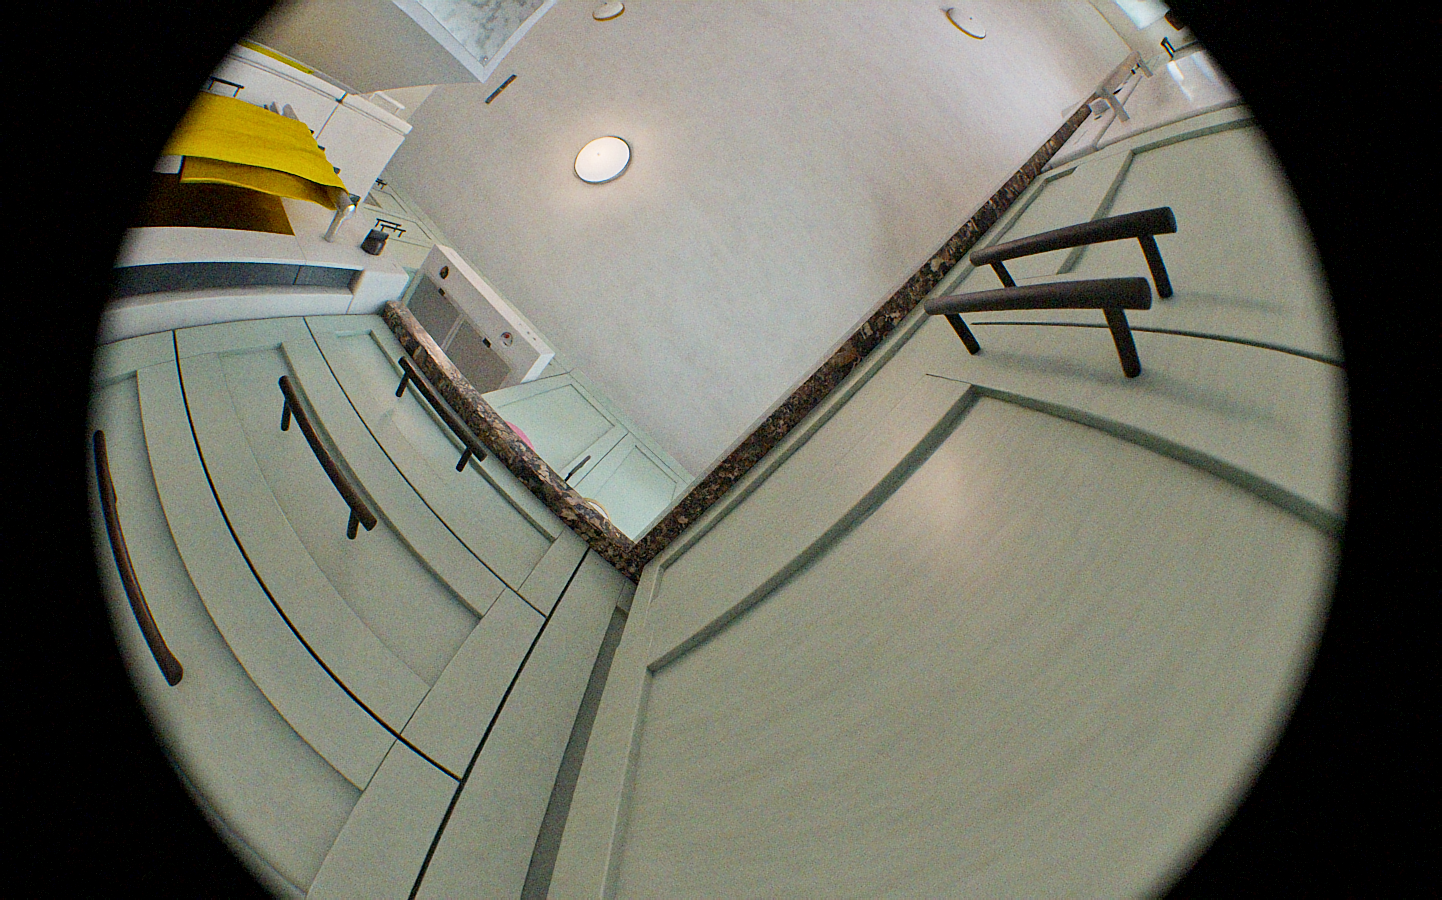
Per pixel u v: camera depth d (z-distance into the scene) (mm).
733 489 412
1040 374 135
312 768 51
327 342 245
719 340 1887
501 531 351
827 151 1565
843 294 1810
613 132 1528
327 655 110
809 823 77
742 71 1393
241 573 77
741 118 1511
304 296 206
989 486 137
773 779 105
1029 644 74
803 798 89
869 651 129
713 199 1672
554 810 156
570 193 1639
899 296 368
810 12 1171
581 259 1757
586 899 70
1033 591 86
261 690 52
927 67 1269
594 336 1877
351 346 290
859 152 1555
